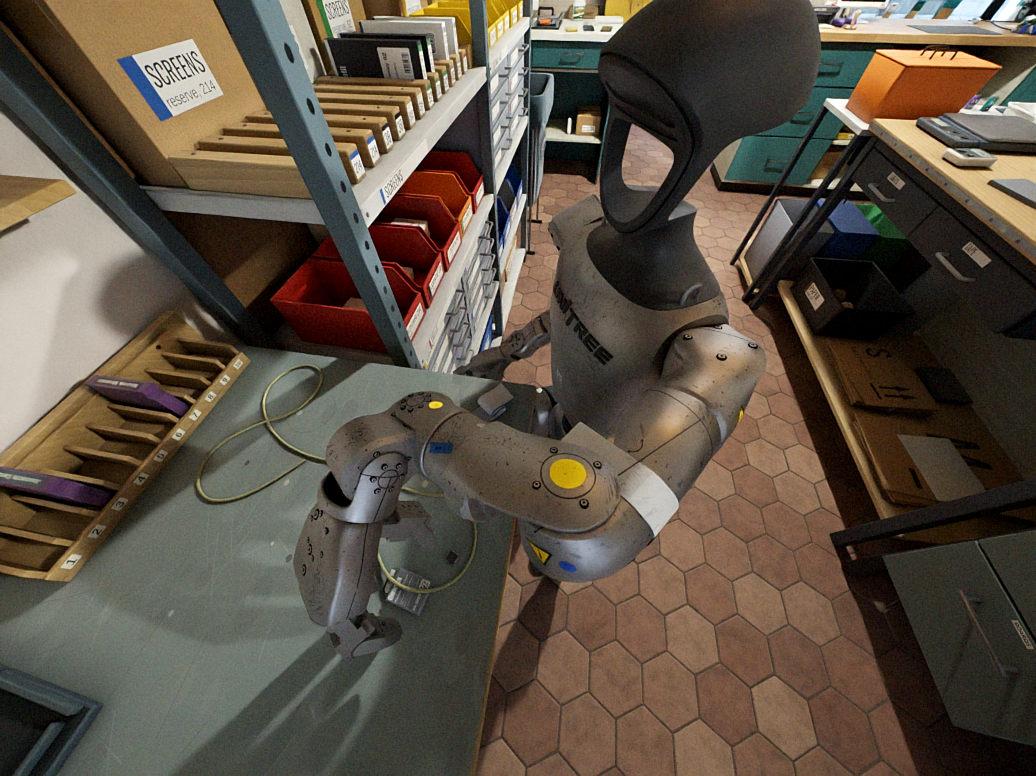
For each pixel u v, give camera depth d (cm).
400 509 29.9
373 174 49.4
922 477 112.3
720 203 266.0
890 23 209.1
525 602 110.9
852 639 104.4
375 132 51.5
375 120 51.0
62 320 44.3
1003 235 82.0
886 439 120.6
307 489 43.8
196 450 47.3
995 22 209.0
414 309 71.4
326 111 55.1
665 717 94.5
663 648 103.6
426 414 24.9
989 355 133.0
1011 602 73.9
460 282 96.3
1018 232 79.3
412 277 84.0
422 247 81.0
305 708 31.5
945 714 94.5
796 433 146.5
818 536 121.9
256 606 36.3
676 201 24.6
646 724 93.8
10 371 40.6
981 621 78.1
